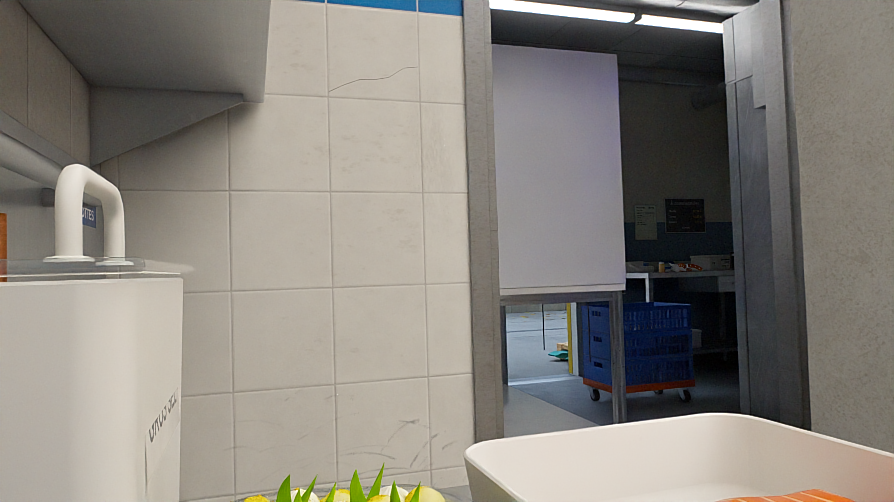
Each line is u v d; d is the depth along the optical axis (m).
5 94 0.714
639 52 5.197
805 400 1.688
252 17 0.827
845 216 1.511
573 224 2.522
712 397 4.252
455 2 1.396
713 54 5.280
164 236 1.197
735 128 2.670
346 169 1.308
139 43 0.905
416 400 1.332
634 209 5.451
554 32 4.689
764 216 2.524
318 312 1.278
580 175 2.541
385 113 1.338
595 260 2.545
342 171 1.305
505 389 3.573
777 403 2.476
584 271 2.528
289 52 1.282
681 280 5.413
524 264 2.453
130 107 1.114
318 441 1.267
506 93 2.461
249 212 1.246
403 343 1.328
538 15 4.363
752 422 0.335
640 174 5.494
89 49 0.922
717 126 5.765
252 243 1.245
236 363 1.227
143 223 1.187
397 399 1.319
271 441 1.240
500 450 0.306
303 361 1.265
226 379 1.220
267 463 1.236
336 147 1.303
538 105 2.499
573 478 0.315
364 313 1.306
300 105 1.285
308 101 1.290
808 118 1.605
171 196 1.204
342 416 1.284
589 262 2.536
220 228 1.228
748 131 2.597
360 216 1.312
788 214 1.718
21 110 0.764
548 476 0.311
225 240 1.230
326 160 1.296
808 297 1.615
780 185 1.757
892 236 1.401
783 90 1.725
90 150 1.092
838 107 1.523
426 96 1.367
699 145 5.695
